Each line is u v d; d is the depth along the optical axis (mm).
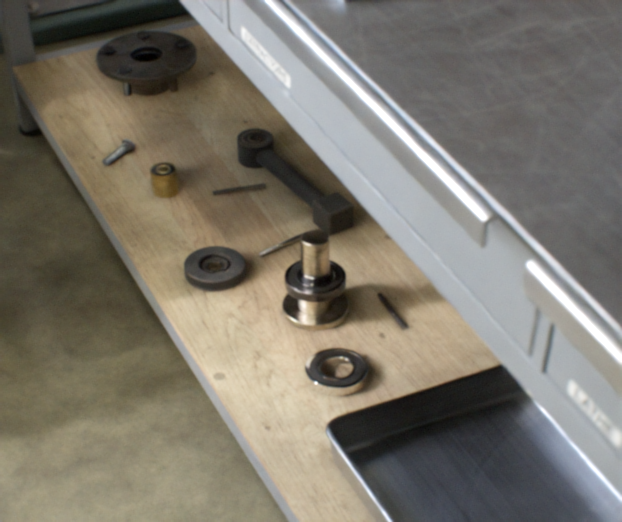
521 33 857
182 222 1840
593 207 717
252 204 1868
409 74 821
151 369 1837
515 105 793
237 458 1712
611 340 653
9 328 1904
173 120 2030
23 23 2110
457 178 756
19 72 2143
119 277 1986
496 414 1554
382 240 1804
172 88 2056
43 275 1991
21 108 2221
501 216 717
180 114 2042
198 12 1175
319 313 1675
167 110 2051
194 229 1828
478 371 1612
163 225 1835
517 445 1516
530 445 1515
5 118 2313
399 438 1528
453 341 1653
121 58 2055
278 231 1822
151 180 1870
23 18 2103
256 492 1668
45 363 1848
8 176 2183
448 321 1681
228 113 2042
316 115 1001
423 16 875
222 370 1620
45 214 2104
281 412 1565
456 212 757
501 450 1511
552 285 686
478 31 860
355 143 951
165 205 1869
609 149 758
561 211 715
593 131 772
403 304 1706
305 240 1604
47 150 2237
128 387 1811
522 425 1539
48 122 2031
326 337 1662
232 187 1899
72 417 1770
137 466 1703
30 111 2133
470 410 1558
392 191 920
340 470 1487
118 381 1820
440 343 1650
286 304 1692
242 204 1869
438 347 1645
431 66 827
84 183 1916
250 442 1533
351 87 833
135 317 1919
